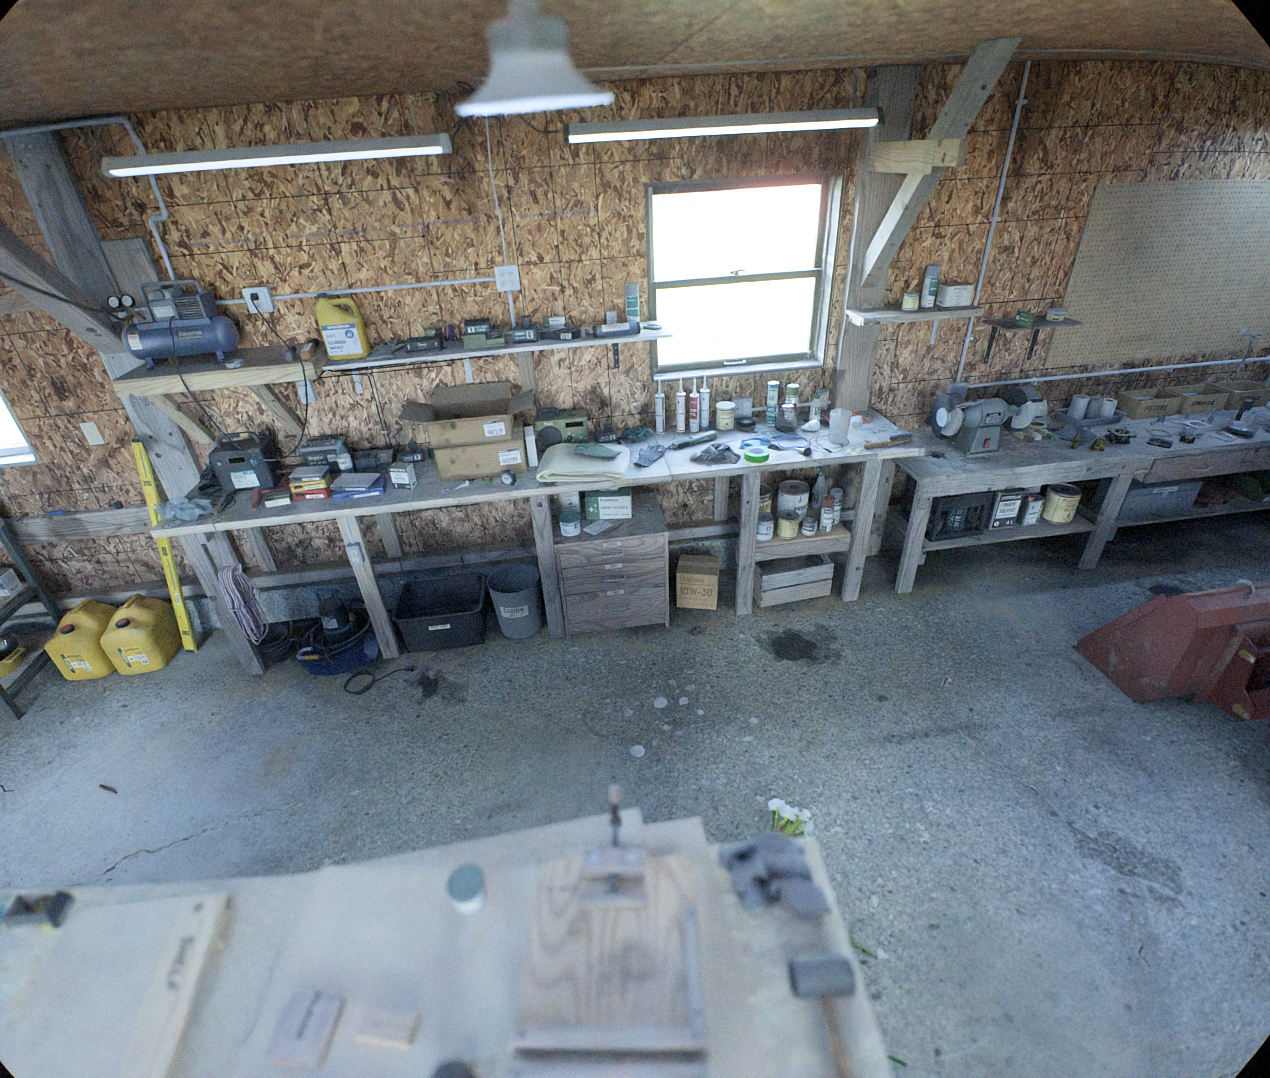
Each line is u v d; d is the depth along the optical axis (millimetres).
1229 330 3667
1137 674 2846
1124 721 2801
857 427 3246
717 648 3371
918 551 3532
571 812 2577
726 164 2920
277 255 2879
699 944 1114
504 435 3031
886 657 3238
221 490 3159
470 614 3363
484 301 3100
